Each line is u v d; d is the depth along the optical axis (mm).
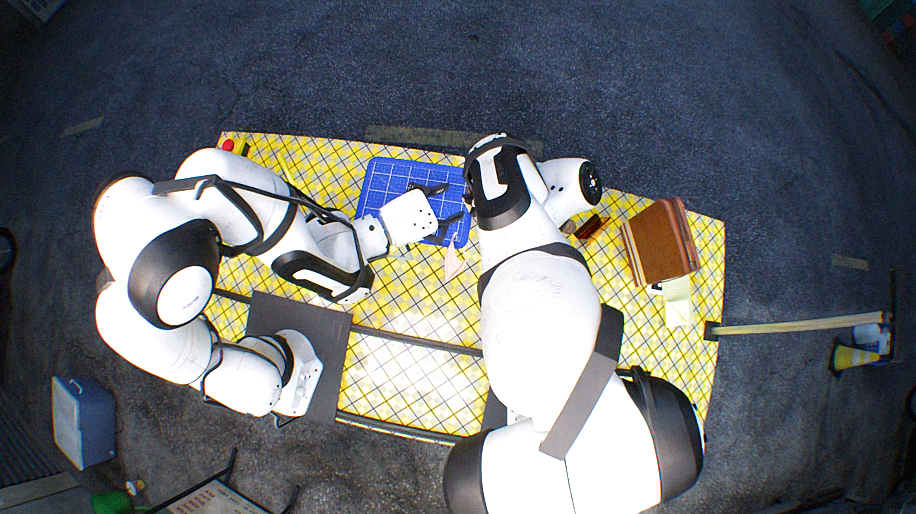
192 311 295
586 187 521
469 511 235
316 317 895
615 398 238
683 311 894
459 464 260
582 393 228
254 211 390
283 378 709
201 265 291
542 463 230
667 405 219
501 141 490
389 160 995
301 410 843
